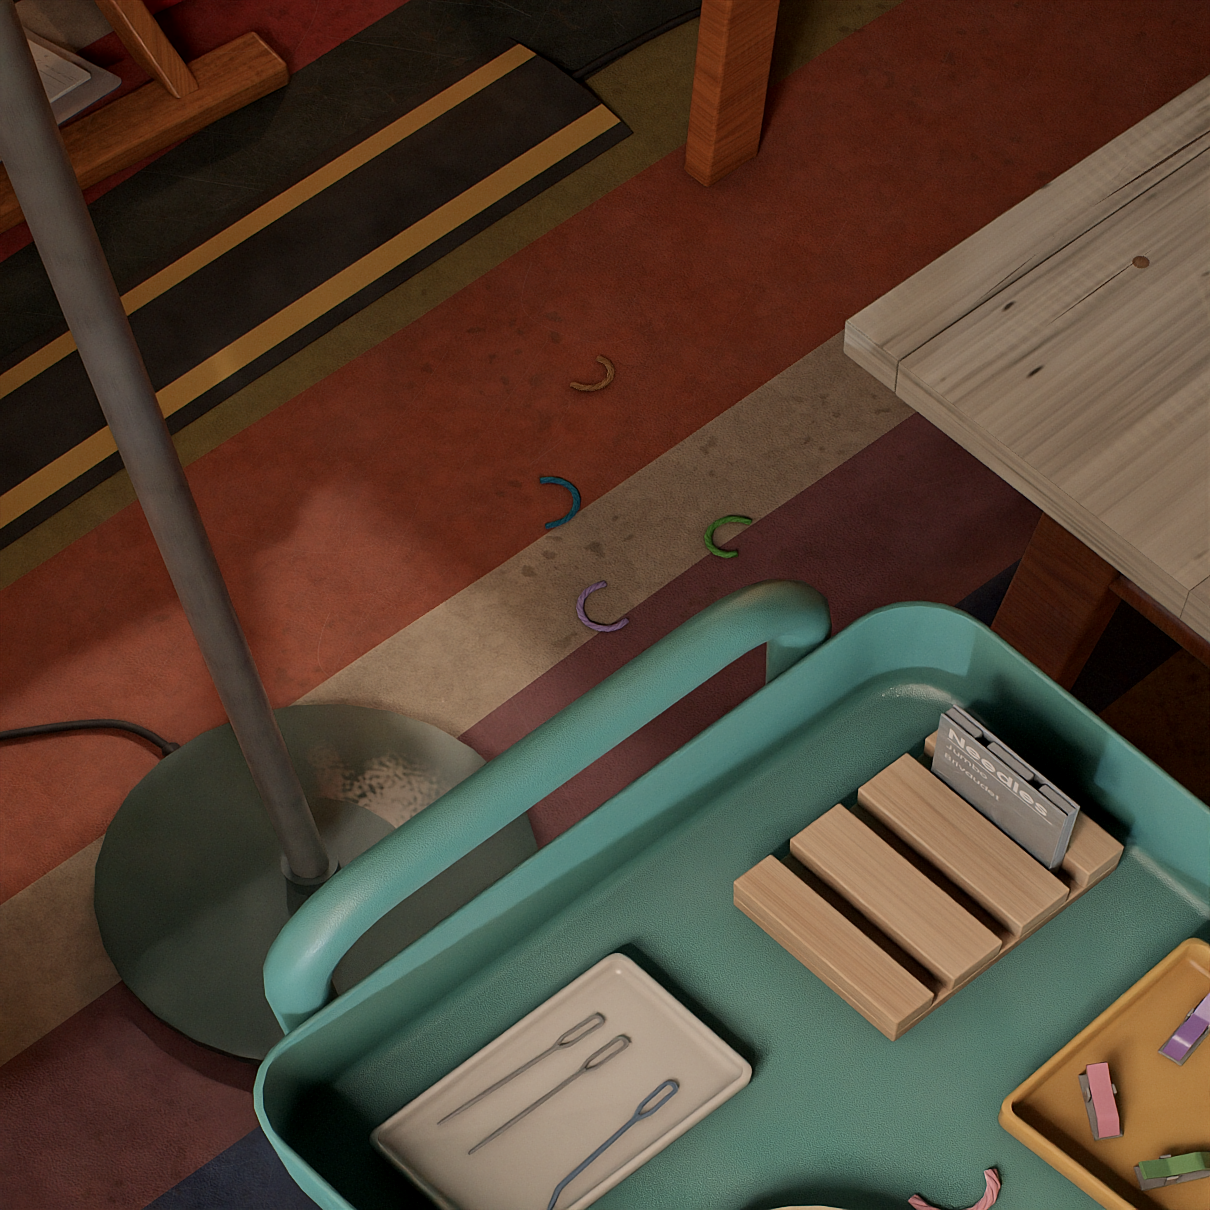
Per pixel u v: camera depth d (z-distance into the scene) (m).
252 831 1.834
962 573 1.933
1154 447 1.132
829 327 2.001
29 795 1.871
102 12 2.041
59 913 1.842
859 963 1.080
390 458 1.962
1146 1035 1.095
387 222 2.019
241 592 1.925
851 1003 1.097
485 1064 1.088
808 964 1.100
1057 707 1.082
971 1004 1.103
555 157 2.046
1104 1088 1.075
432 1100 1.081
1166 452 1.131
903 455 1.965
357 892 0.988
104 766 1.879
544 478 1.952
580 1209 1.063
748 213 2.035
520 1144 1.078
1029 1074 1.093
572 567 1.933
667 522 1.945
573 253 2.022
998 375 1.143
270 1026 1.791
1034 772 1.050
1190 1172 1.066
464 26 2.094
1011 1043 1.097
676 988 1.104
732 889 1.119
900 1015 1.073
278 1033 1.790
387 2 2.101
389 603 1.922
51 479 1.949
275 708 1.894
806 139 2.059
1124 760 1.073
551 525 1.940
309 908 0.993
